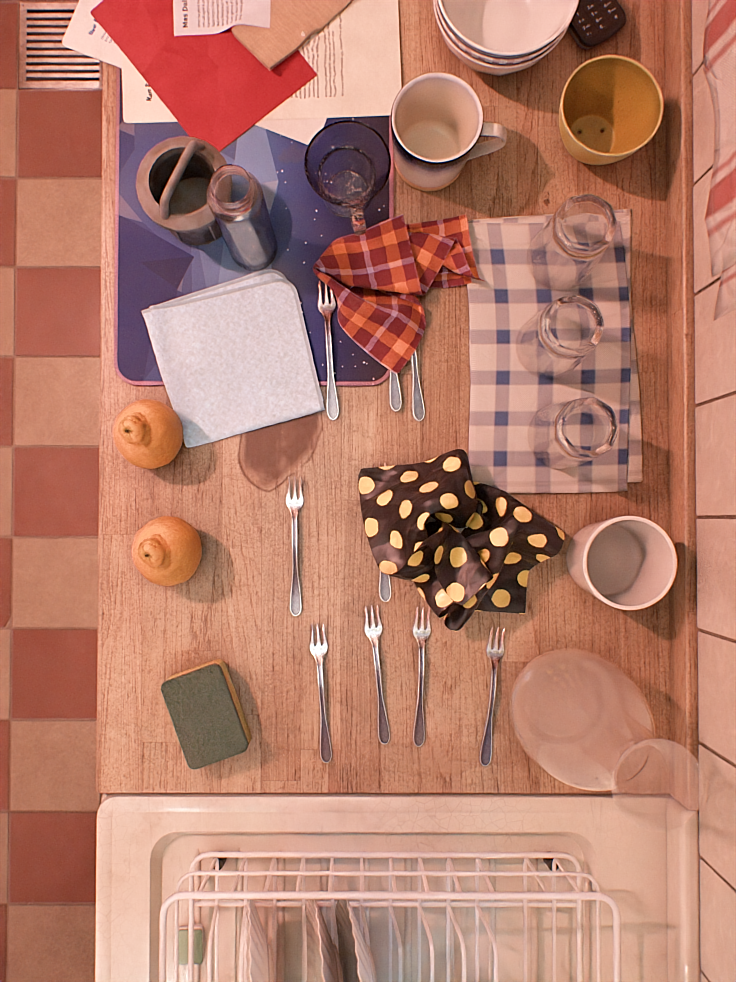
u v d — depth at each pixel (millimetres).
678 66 811
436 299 842
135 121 842
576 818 830
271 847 845
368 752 831
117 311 838
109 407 840
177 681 801
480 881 844
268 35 836
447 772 831
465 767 831
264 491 838
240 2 847
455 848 845
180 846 845
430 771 831
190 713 800
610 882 829
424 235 818
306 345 833
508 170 846
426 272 826
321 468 838
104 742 831
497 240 839
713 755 749
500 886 844
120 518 837
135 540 783
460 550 780
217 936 818
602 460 834
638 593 789
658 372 841
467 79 848
